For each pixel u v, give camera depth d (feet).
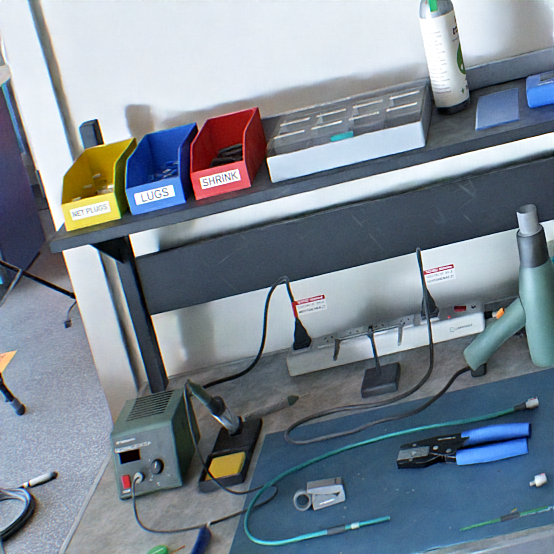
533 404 6.773
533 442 6.515
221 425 7.433
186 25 7.542
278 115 7.574
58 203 7.808
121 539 6.621
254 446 7.101
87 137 7.463
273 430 7.245
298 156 6.873
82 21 7.520
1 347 17.392
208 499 6.766
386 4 7.532
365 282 8.067
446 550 5.912
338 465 6.748
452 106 7.244
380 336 7.691
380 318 8.145
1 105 19.493
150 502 6.873
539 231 6.975
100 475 7.245
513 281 8.089
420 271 7.470
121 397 8.217
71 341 17.028
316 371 7.748
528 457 6.407
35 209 20.136
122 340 8.097
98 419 14.889
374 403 7.200
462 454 6.449
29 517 13.318
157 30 7.547
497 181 7.639
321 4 7.523
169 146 7.412
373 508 6.328
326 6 7.527
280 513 6.478
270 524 6.413
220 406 6.901
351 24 7.563
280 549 6.205
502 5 7.550
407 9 7.544
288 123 7.186
